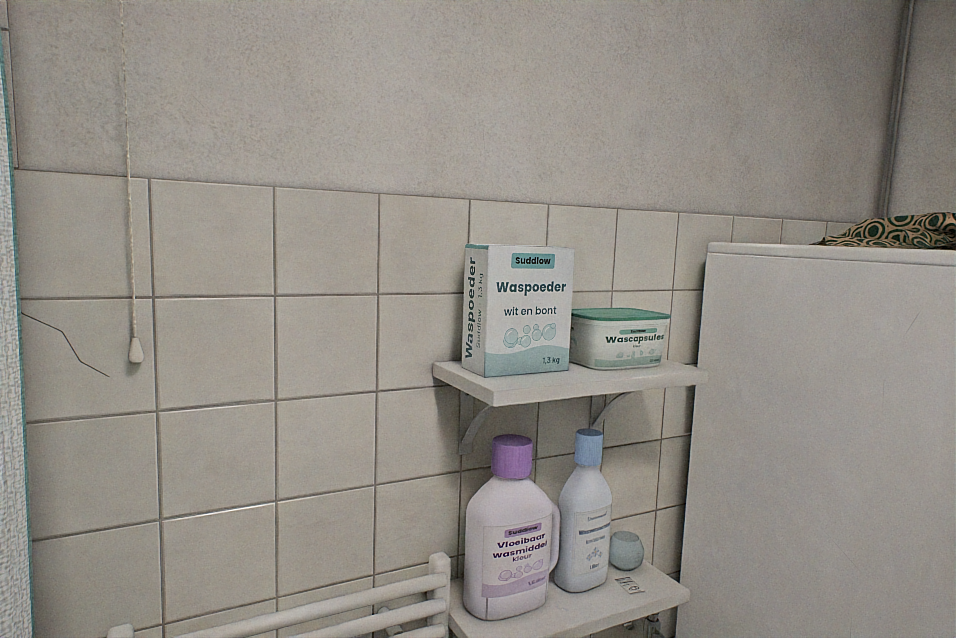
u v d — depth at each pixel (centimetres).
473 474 109.5
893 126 149.9
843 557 100.4
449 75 98.5
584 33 108.9
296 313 91.6
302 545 96.8
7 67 72.7
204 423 87.8
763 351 111.7
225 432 89.3
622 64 113.4
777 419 109.7
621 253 118.2
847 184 147.7
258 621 85.4
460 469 108.2
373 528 102.0
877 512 95.6
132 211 80.3
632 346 102.0
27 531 76.2
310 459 95.6
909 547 91.9
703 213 127.7
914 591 91.5
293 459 94.3
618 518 127.0
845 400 99.2
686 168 123.9
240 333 88.4
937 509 88.5
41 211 76.0
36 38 74.2
